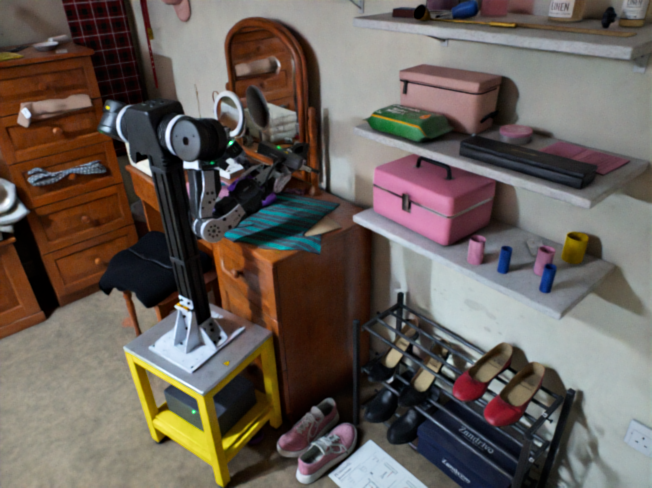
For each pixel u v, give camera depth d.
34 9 2.395
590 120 1.110
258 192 1.276
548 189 0.954
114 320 2.485
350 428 1.827
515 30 0.934
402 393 1.624
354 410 1.867
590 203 0.903
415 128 1.154
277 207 1.795
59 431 1.919
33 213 2.311
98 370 2.192
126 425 1.934
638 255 1.138
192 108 2.543
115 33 2.612
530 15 1.106
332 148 1.820
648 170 1.058
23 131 2.163
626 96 1.038
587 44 0.811
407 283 1.780
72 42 2.552
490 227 1.353
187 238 1.436
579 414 1.424
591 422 1.403
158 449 1.837
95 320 2.490
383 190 1.373
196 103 2.490
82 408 2.012
